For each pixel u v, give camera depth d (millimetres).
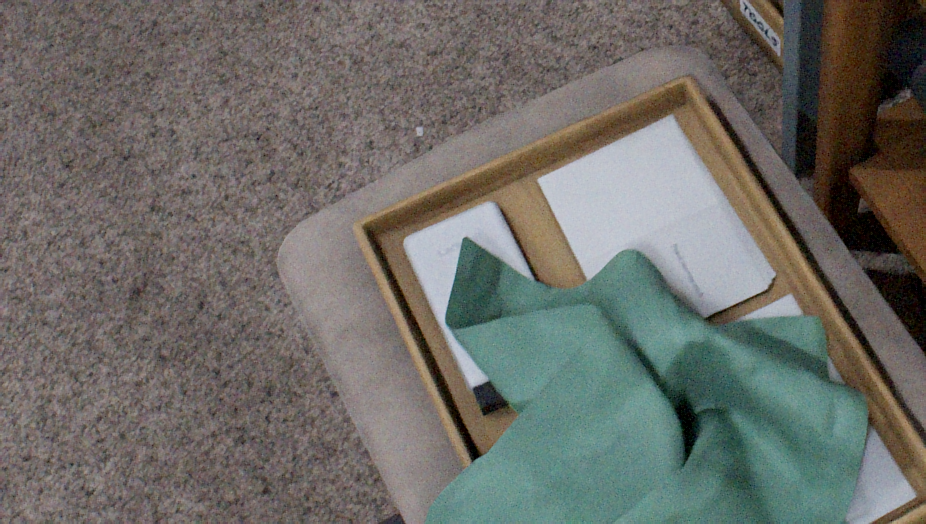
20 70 1681
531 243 1137
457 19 1716
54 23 1716
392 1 1730
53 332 1509
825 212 1517
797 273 1116
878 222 1578
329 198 1594
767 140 1214
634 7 1724
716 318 1104
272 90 1666
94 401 1470
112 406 1467
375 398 1084
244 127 1641
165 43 1700
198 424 1459
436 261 1111
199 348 1502
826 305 1089
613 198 1153
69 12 1724
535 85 1669
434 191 1138
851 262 1151
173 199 1593
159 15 1721
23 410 1464
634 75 1227
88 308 1524
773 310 1106
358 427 1083
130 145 1628
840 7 1256
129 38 1704
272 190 1599
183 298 1531
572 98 1211
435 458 1059
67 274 1545
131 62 1686
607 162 1170
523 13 1720
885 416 1060
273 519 1408
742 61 1684
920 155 1434
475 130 1193
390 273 1123
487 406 1055
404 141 1631
